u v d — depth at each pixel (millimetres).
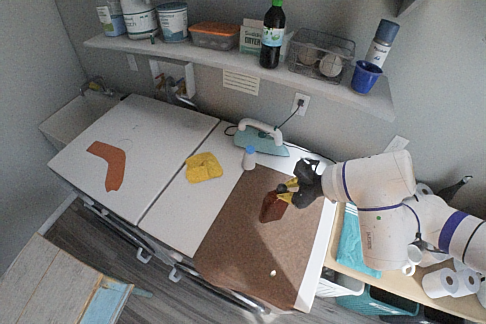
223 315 1372
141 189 839
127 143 996
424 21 481
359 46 646
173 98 1292
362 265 728
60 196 1706
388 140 856
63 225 1694
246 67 625
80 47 1275
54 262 817
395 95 705
